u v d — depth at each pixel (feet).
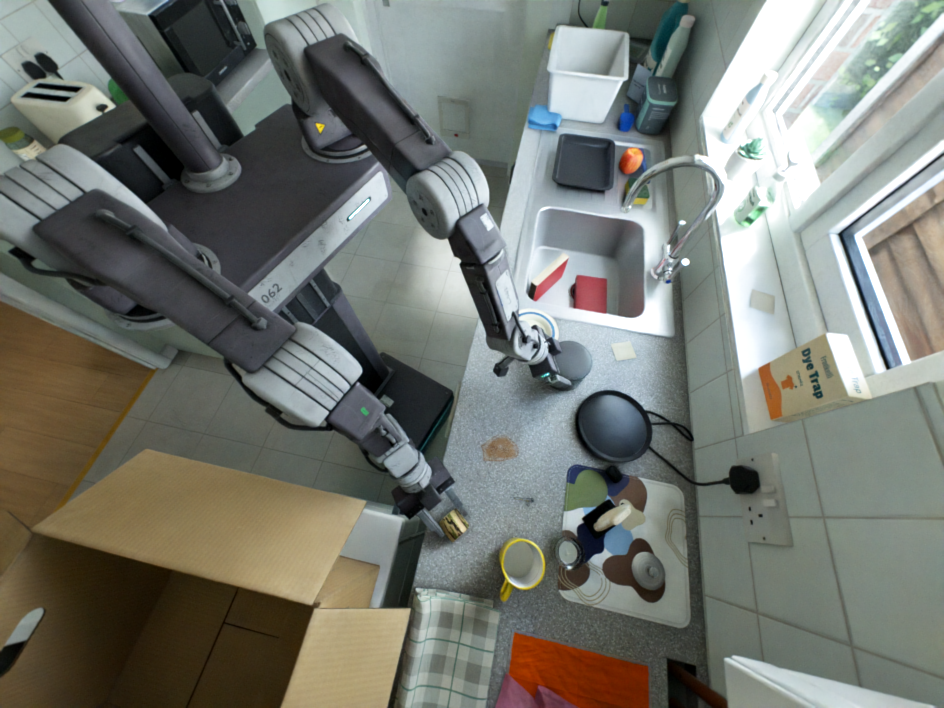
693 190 3.448
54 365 6.153
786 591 1.657
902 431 1.317
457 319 6.633
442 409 5.018
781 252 2.687
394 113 1.402
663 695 1.992
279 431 5.650
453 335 6.475
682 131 4.019
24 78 3.850
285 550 1.623
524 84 6.410
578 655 2.068
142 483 1.831
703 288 2.913
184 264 1.019
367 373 4.555
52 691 1.788
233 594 2.324
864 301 2.081
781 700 0.649
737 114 3.197
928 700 1.107
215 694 2.114
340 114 1.506
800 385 1.975
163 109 1.415
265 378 1.017
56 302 4.490
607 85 4.020
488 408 2.753
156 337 5.880
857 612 1.349
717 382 2.485
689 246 3.305
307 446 5.544
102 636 1.990
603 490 2.479
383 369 4.938
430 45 6.802
